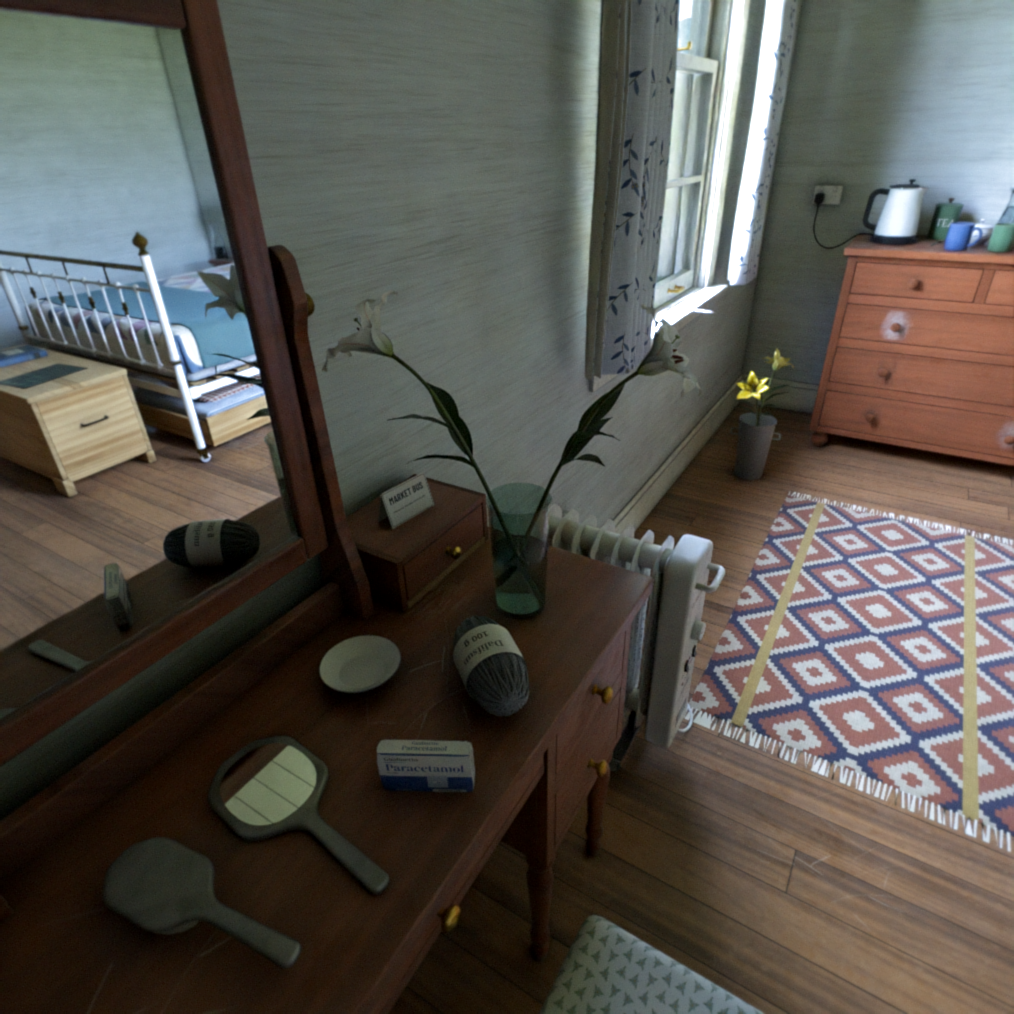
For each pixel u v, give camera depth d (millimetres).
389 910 605
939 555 2312
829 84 2842
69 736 765
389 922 596
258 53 756
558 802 980
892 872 1347
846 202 3000
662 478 2676
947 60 2609
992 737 1627
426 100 1007
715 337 2913
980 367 2616
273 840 670
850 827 1435
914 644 1924
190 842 671
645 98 1323
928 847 1390
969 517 2533
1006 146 2629
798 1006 1147
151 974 565
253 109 768
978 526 2475
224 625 923
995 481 2776
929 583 2174
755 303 3408
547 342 1549
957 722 1670
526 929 1273
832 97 2856
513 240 1314
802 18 2791
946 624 1995
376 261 1001
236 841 670
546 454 1698
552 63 1277
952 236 2509
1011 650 1889
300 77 811
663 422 2544
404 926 593
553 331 1561
